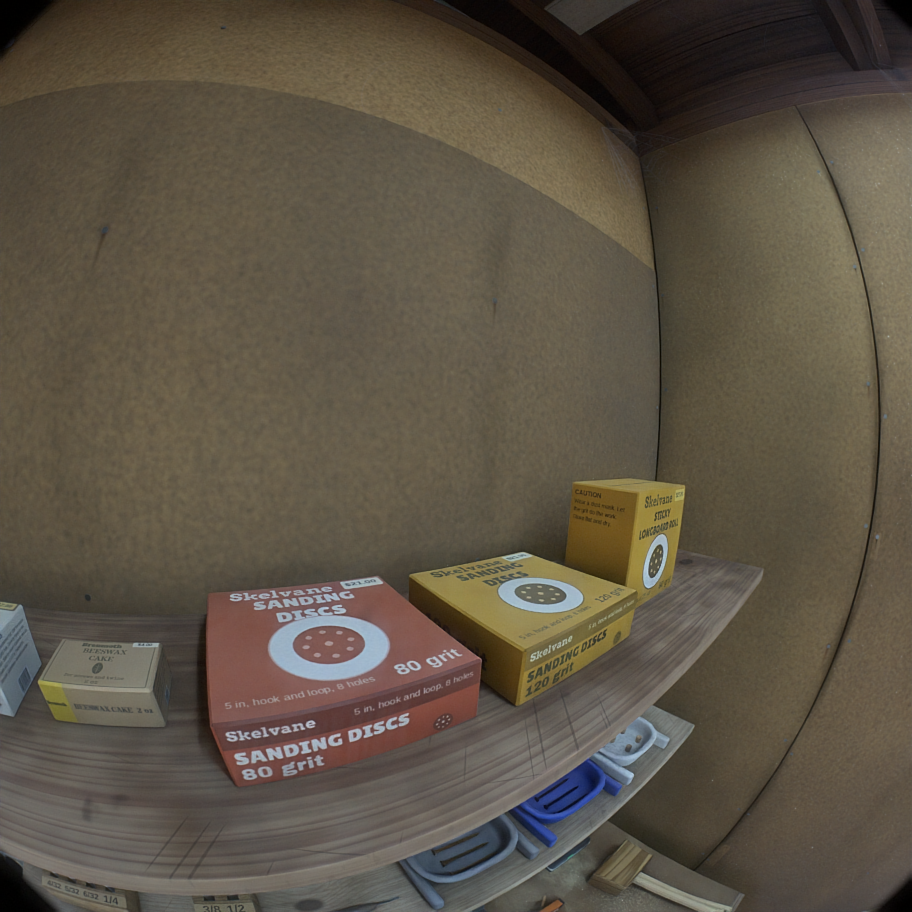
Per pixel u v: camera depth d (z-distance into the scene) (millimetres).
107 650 121
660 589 349
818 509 374
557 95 443
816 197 313
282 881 57
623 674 211
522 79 395
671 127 510
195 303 224
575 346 471
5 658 60
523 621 216
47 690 70
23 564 137
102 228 160
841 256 307
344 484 310
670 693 543
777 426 437
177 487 229
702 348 544
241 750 98
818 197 309
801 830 205
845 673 281
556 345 449
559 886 358
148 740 97
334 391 299
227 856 56
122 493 201
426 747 147
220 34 152
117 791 58
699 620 279
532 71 407
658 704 559
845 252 299
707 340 535
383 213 306
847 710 254
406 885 193
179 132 176
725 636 478
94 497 186
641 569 311
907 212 174
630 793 320
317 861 69
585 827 275
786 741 325
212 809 77
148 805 61
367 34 249
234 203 227
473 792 118
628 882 310
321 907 141
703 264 524
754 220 423
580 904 301
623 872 339
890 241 222
